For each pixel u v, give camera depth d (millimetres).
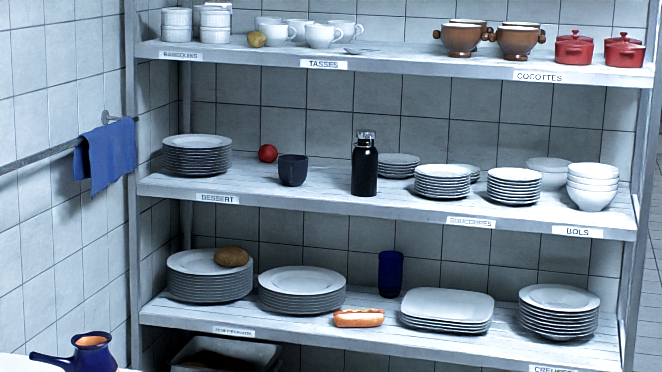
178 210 3352
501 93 3015
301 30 2921
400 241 3198
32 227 2425
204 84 3234
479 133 3057
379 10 3044
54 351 2588
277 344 3270
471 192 2875
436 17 3008
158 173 2987
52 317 2562
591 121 2970
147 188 2873
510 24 2758
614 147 2971
